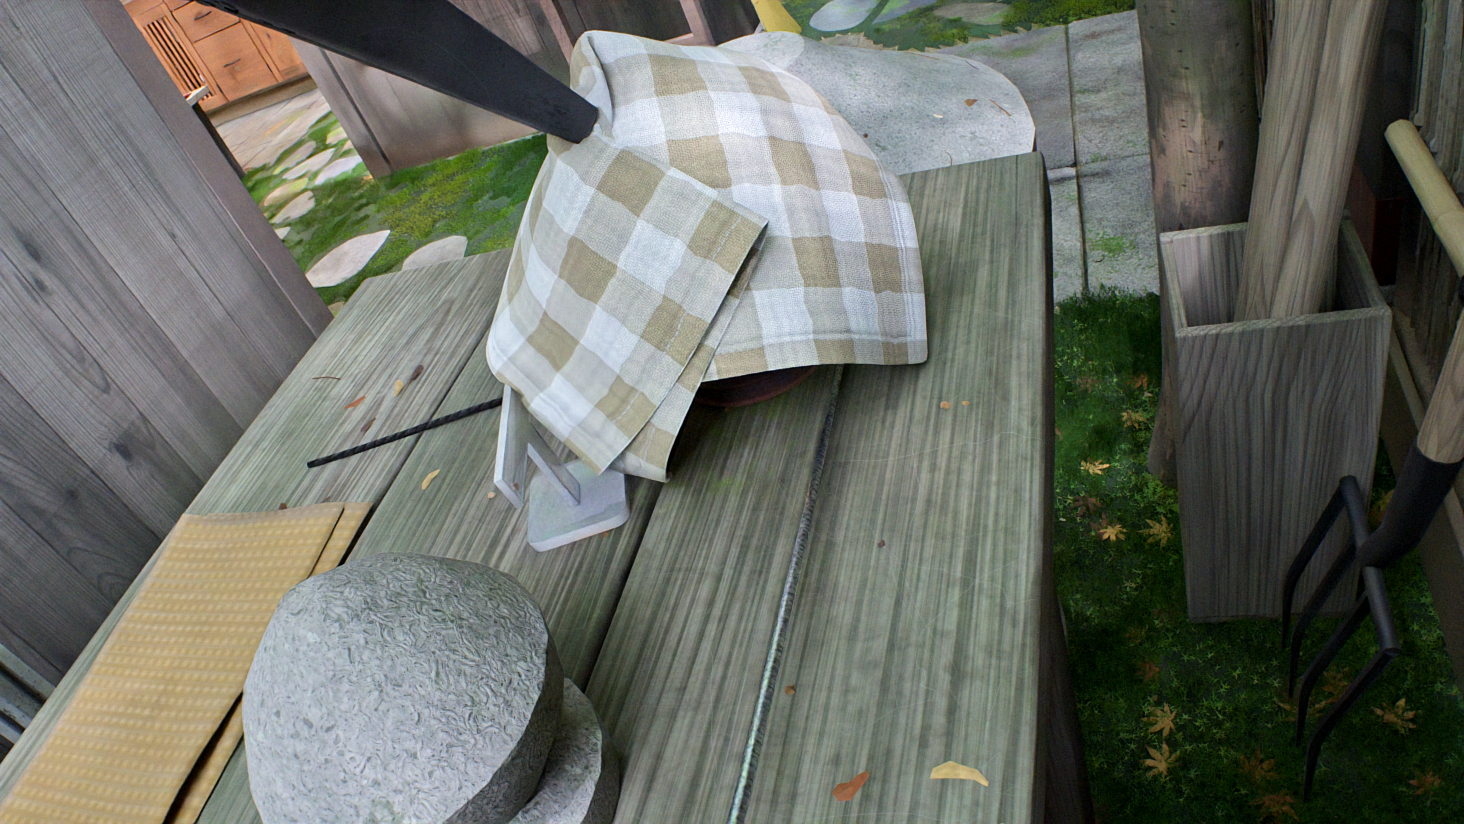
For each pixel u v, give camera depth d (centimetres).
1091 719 100.7
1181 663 101.3
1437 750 83.3
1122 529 116.9
